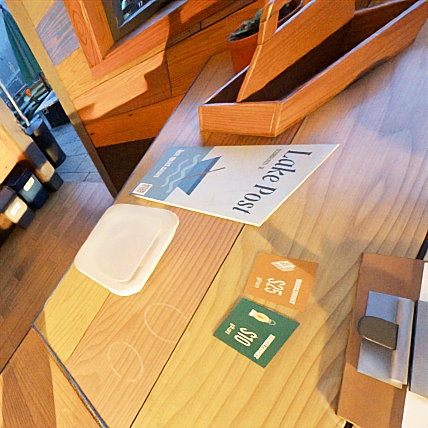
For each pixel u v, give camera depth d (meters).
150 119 0.964
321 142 0.322
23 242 2.511
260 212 0.321
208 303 0.306
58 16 0.825
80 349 0.400
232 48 0.482
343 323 0.220
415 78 0.289
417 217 0.225
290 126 0.365
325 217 0.273
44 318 0.506
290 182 0.317
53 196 2.650
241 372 0.248
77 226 1.972
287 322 0.245
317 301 0.239
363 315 0.213
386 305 0.206
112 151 1.325
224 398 0.246
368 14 0.322
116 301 0.405
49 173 2.495
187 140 0.513
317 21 0.324
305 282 0.253
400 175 0.250
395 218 0.235
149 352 0.322
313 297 0.243
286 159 0.338
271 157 0.355
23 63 4.511
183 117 0.570
